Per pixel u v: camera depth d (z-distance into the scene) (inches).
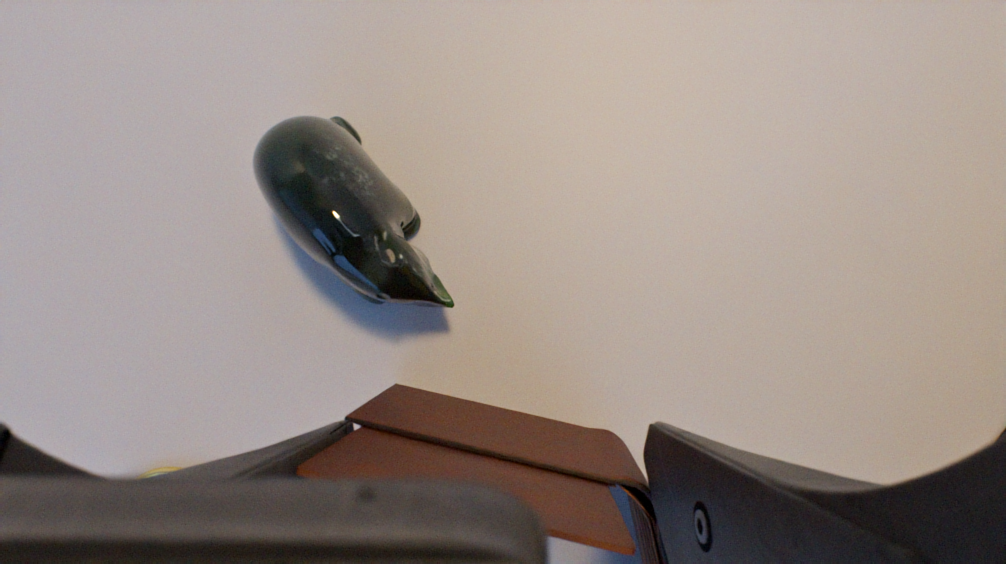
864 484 3.24
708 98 7.73
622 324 7.84
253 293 8.16
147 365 8.28
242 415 8.19
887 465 7.64
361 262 6.28
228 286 8.18
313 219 6.18
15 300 8.39
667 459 5.15
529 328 7.92
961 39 7.51
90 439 8.34
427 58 7.96
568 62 7.84
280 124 6.62
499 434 6.48
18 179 8.36
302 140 6.34
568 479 5.63
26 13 8.33
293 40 8.08
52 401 8.37
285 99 8.10
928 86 7.55
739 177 7.72
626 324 7.83
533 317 7.91
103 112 8.27
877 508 2.53
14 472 1.99
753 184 7.70
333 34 8.04
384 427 5.87
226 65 8.15
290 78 8.09
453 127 7.95
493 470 5.36
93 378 8.33
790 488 3.23
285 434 8.16
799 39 7.64
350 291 8.07
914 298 7.59
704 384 7.78
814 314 7.68
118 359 8.30
